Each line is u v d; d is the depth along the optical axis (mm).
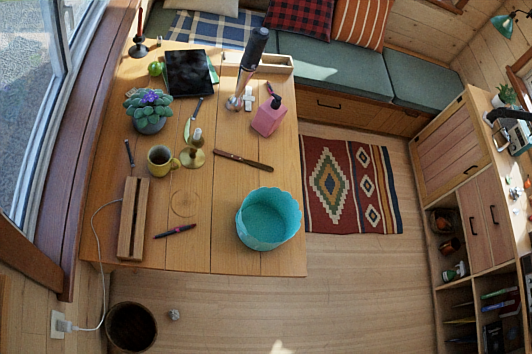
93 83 1029
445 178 2125
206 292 1767
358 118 2372
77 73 1022
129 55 1361
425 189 2307
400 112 2307
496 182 1686
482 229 1749
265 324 1776
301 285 1929
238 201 1222
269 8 2026
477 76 2358
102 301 1413
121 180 1129
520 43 1906
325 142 2404
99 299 1341
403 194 2420
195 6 1920
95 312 1243
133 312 1600
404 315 2013
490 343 1563
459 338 1902
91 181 1094
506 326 1673
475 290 1718
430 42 2489
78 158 915
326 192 2236
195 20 1931
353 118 2372
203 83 1372
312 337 1809
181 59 1396
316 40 2157
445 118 2154
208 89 1365
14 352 444
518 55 1936
